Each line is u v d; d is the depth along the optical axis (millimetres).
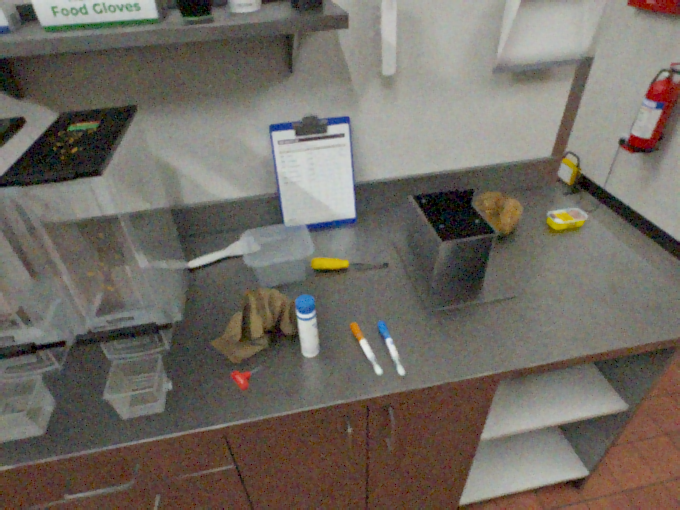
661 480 1525
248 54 1052
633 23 2526
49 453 768
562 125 1343
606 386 1268
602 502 1477
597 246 1169
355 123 1211
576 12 1095
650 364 1117
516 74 1213
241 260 1189
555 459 1474
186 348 947
